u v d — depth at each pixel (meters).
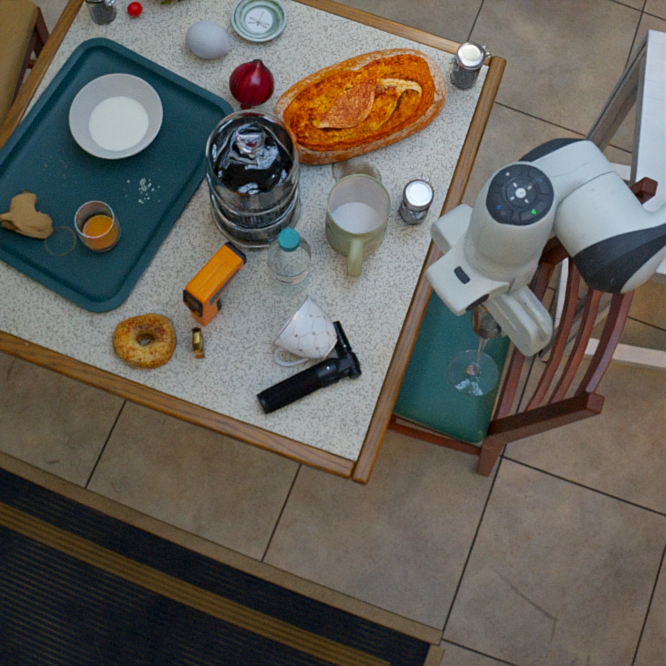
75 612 2.155
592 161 1.224
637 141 1.950
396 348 1.728
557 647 2.218
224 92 1.893
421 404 1.953
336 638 2.187
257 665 2.148
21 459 2.280
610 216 1.187
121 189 1.794
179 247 1.764
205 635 2.164
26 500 2.244
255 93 1.832
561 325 1.938
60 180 1.789
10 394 2.338
